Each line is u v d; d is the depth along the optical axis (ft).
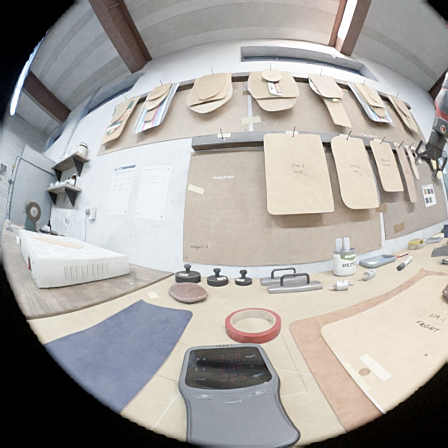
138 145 2.385
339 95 2.252
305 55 3.553
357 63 3.021
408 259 0.993
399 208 1.843
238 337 0.518
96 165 2.392
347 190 1.805
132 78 3.284
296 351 0.411
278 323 0.611
